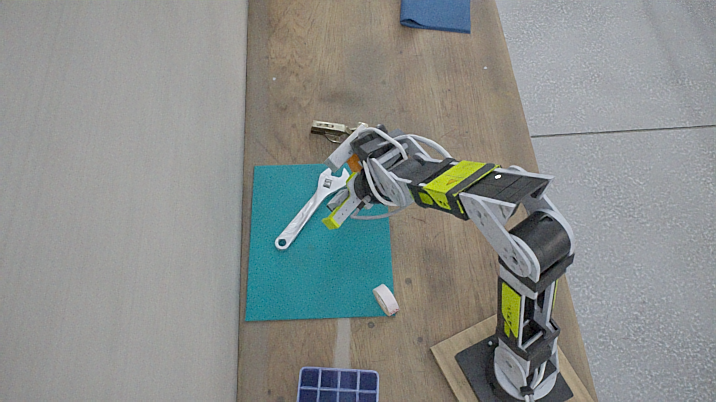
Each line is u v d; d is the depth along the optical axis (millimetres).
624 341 1788
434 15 1275
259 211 1042
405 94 1175
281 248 998
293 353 923
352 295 967
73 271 379
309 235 1020
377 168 786
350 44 1239
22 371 312
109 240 440
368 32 1256
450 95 1175
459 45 1240
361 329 943
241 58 1150
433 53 1228
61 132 374
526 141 1122
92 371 397
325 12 1284
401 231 1028
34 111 342
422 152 787
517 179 589
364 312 953
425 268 994
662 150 2128
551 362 808
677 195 2037
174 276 604
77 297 382
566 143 2140
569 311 959
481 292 974
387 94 1175
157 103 582
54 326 350
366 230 1025
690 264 1912
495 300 968
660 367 1751
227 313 862
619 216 1996
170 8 652
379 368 913
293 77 1195
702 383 1729
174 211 618
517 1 2491
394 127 1136
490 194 586
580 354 925
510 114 1153
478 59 1221
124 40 499
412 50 1232
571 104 2227
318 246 1010
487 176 632
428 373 910
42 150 348
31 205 332
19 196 320
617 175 2075
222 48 953
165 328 563
